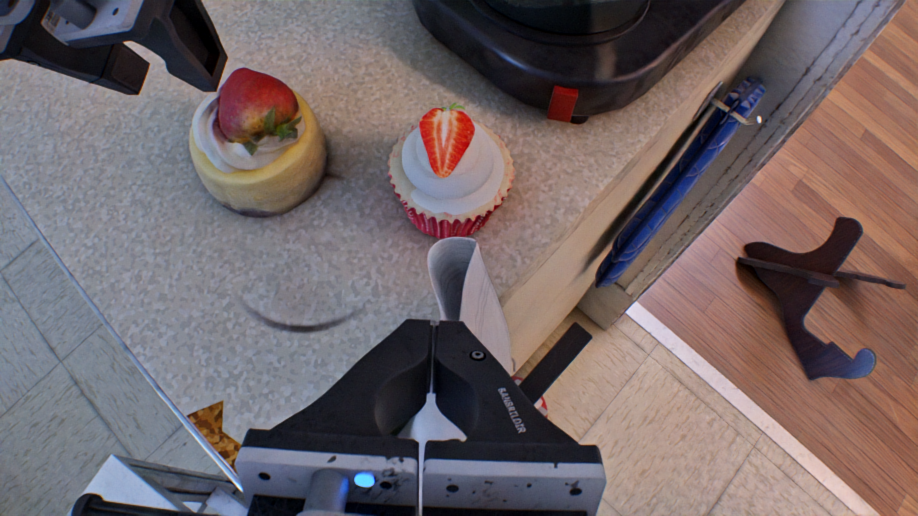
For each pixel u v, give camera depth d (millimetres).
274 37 407
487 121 385
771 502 1145
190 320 322
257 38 407
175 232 343
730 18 438
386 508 138
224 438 297
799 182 1473
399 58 403
